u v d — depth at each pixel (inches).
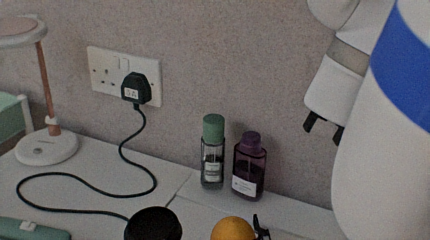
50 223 24.90
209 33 25.51
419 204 9.17
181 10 25.61
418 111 8.00
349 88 16.77
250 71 25.51
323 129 25.21
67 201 26.56
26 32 24.71
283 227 25.15
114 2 27.36
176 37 26.60
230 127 27.95
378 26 15.57
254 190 26.44
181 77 27.80
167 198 27.06
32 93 34.65
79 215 25.53
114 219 25.32
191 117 28.93
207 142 25.67
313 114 18.06
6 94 33.12
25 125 33.24
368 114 9.49
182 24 26.01
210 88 27.24
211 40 25.67
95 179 28.49
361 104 9.88
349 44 16.37
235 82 26.28
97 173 29.05
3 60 34.33
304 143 26.17
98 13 28.28
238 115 27.27
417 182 8.81
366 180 9.95
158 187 27.96
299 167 27.10
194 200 27.01
